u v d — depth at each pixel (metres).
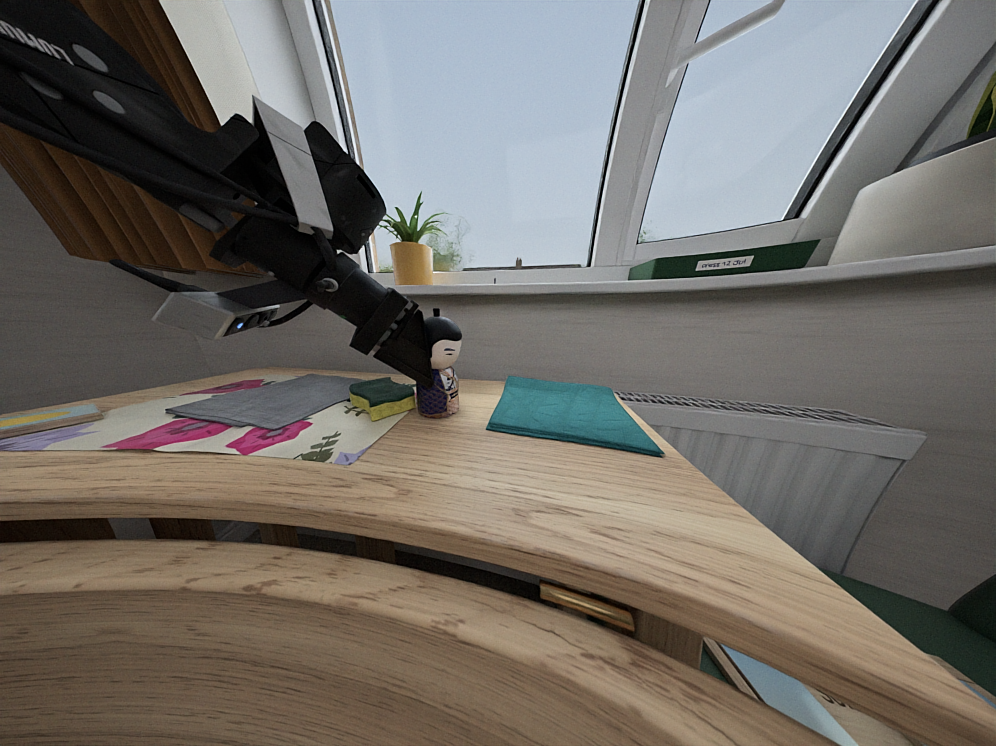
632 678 0.120
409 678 0.145
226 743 0.191
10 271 0.562
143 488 0.202
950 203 0.394
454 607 0.137
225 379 0.458
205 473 0.211
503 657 0.125
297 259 0.188
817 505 0.439
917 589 0.537
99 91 0.139
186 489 0.196
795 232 0.534
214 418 0.293
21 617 0.184
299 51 0.600
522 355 0.556
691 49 0.490
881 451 0.398
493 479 0.193
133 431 0.284
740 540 0.156
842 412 0.436
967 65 0.469
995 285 0.411
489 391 0.392
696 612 0.127
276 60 0.561
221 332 0.174
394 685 0.149
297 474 0.202
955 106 0.471
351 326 0.628
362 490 0.183
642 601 0.133
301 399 0.336
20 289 0.567
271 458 0.224
